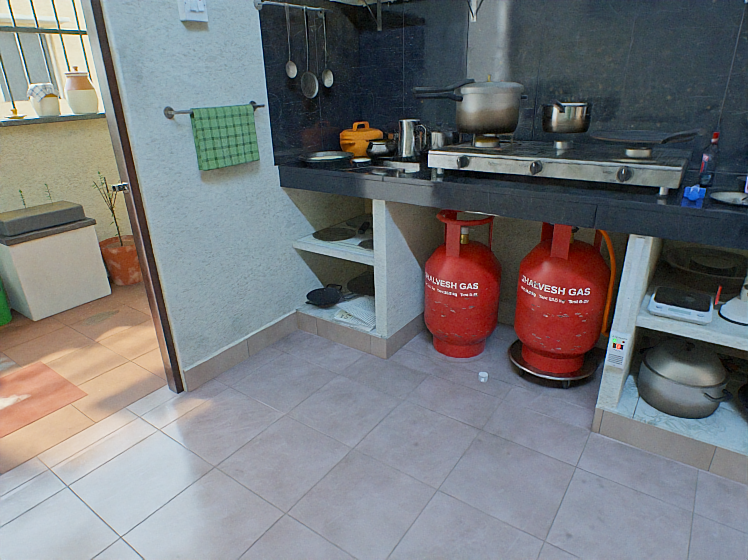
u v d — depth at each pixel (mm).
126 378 1944
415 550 1194
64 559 1191
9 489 1408
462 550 1190
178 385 1826
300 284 2255
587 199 1322
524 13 1785
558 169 1411
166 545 1224
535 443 1533
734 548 1164
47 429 1659
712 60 1513
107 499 1367
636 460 1449
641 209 1252
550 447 1514
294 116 1996
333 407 1735
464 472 1429
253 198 1913
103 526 1282
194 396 1819
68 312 2542
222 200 1792
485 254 1872
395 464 1468
